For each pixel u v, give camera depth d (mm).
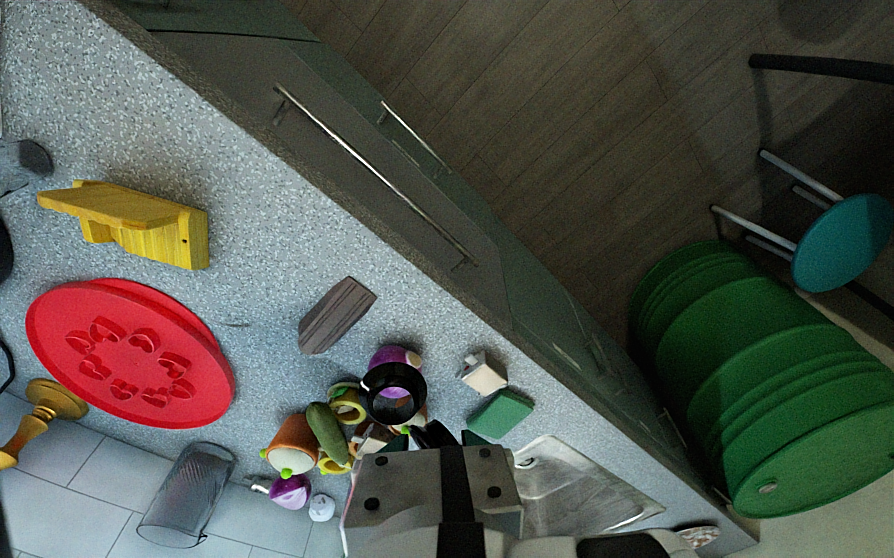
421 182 714
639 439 715
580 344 977
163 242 342
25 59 228
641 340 1528
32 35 219
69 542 435
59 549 423
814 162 1215
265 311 417
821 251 954
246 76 419
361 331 449
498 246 912
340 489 699
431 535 101
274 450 486
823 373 845
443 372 508
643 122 1105
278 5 711
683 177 1231
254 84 423
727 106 1084
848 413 759
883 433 830
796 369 886
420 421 494
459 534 101
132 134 283
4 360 423
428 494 147
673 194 1269
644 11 912
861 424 784
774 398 886
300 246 369
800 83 1042
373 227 374
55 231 326
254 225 350
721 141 1156
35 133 266
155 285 380
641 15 918
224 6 499
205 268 374
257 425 552
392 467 165
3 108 247
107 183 301
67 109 260
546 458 998
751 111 1096
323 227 358
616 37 951
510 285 787
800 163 1216
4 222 310
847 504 1086
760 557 1182
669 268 1393
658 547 110
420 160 815
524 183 1208
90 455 509
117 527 489
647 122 1106
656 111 1086
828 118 1115
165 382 473
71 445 496
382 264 392
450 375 514
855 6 893
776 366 922
